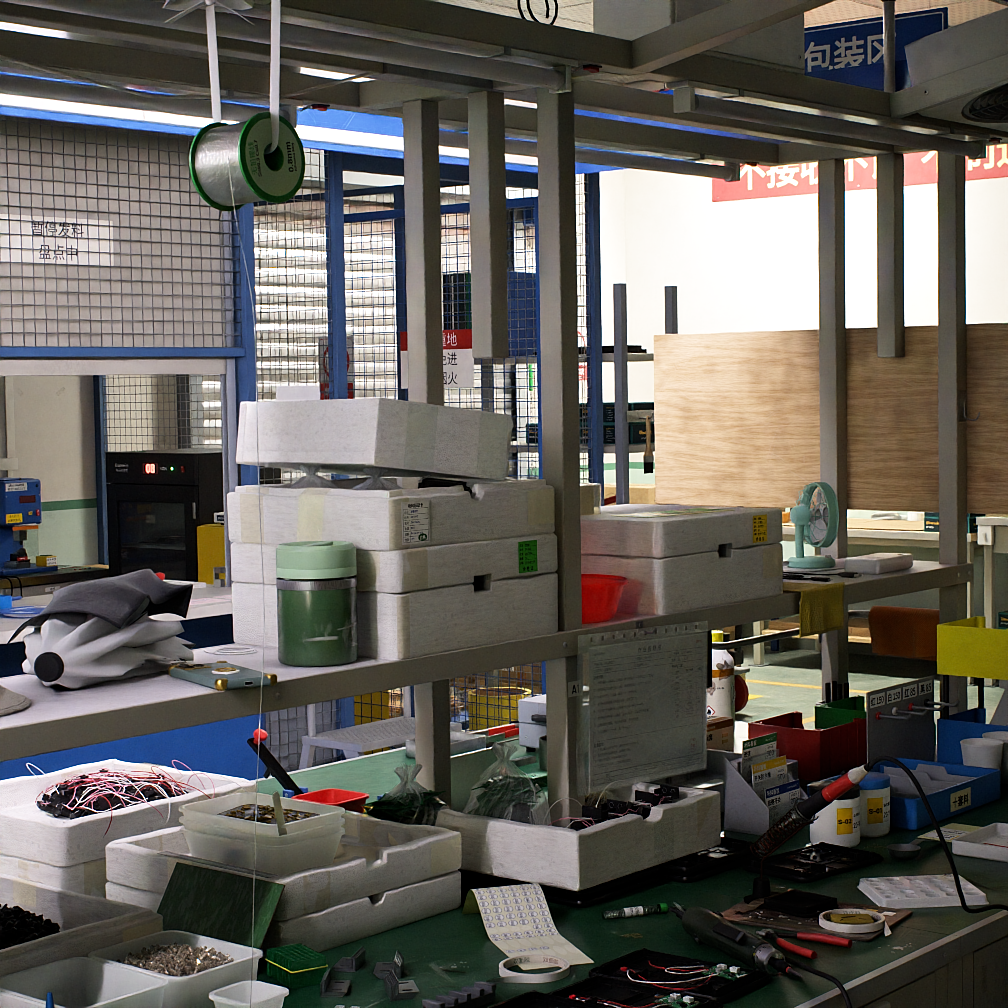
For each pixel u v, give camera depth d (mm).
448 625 2696
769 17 2628
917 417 3897
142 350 5373
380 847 2777
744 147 3927
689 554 3138
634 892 2813
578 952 2520
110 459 7871
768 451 4119
